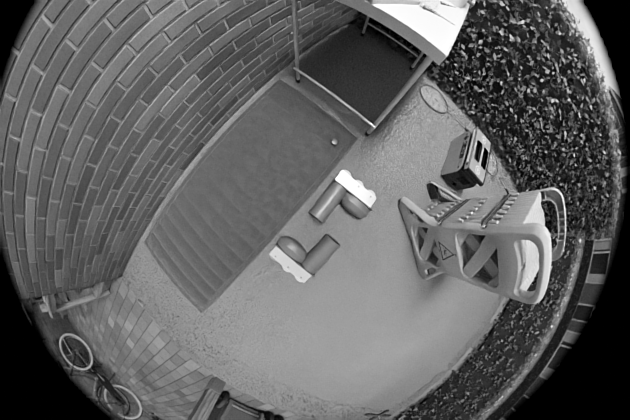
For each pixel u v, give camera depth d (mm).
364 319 789
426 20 343
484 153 770
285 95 1019
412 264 858
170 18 335
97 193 417
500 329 535
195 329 730
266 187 913
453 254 526
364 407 544
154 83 456
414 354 696
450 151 969
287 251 792
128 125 450
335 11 976
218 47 592
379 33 1165
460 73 933
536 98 477
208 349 696
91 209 400
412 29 328
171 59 457
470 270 435
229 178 916
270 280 838
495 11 384
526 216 238
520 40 365
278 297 817
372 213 920
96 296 504
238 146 951
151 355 584
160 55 404
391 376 650
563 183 437
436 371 612
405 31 348
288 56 1029
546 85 346
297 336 761
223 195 899
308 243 885
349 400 589
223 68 703
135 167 584
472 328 700
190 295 766
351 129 1012
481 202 515
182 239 838
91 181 369
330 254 790
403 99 1067
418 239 841
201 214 873
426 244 735
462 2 365
